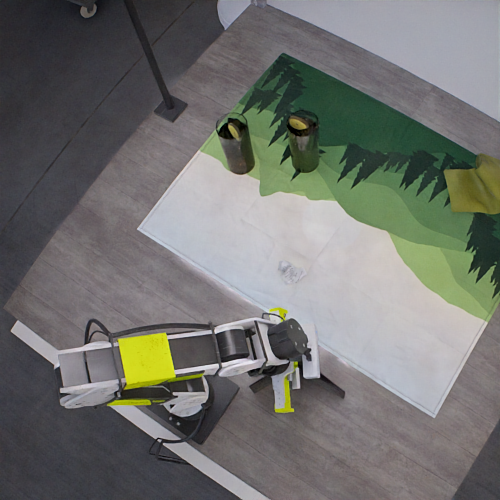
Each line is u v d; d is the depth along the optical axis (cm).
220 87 137.3
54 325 127.5
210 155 134.0
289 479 122.6
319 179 133.1
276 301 128.4
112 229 131.1
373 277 129.4
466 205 130.2
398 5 118.4
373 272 129.6
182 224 131.2
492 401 125.4
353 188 132.8
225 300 128.5
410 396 125.4
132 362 86.5
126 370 85.8
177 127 135.4
